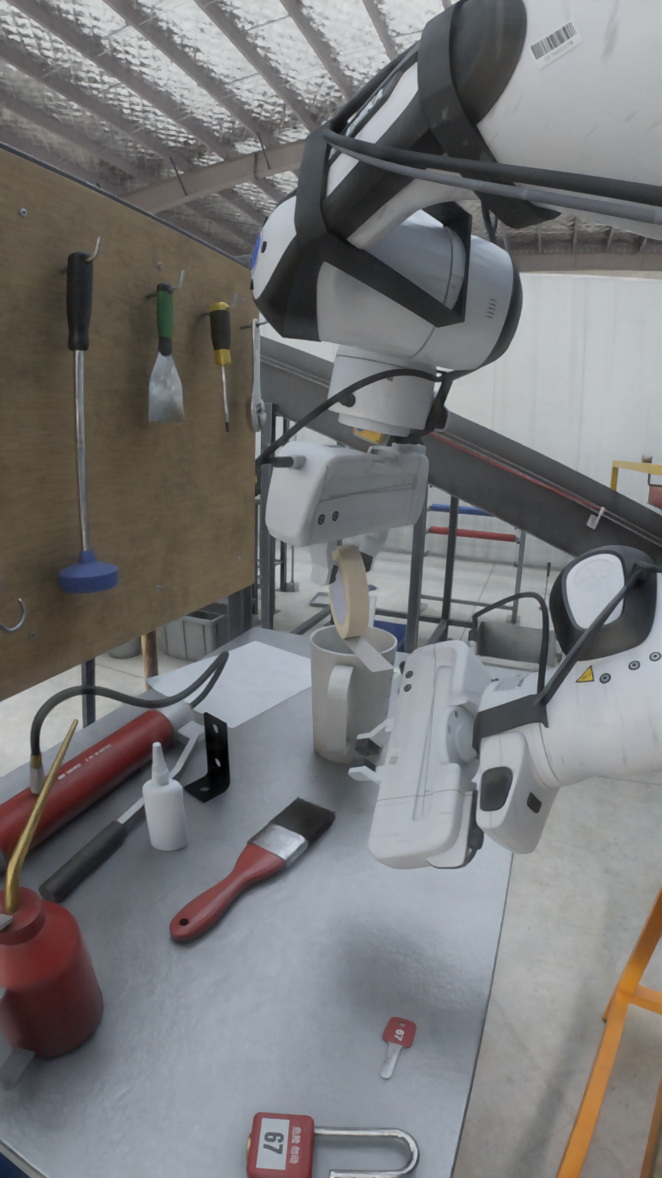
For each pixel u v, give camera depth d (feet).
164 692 2.771
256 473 11.330
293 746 2.343
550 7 0.383
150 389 2.233
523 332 17.360
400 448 1.641
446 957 1.265
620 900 4.388
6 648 1.821
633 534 6.826
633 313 15.852
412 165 0.565
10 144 29.684
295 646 3.528
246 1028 1.038
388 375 1.149
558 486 7.083
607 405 16.866
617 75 0.366
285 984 1.172
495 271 0.994
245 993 1.136
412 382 1.339
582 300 16.379
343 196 0.678
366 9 20.746
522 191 0.401
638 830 5.378
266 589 8.899
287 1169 0.690
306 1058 0.971
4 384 1.670
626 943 3.879
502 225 49.385
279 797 1.974
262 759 2.227
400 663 3.057
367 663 1.405
